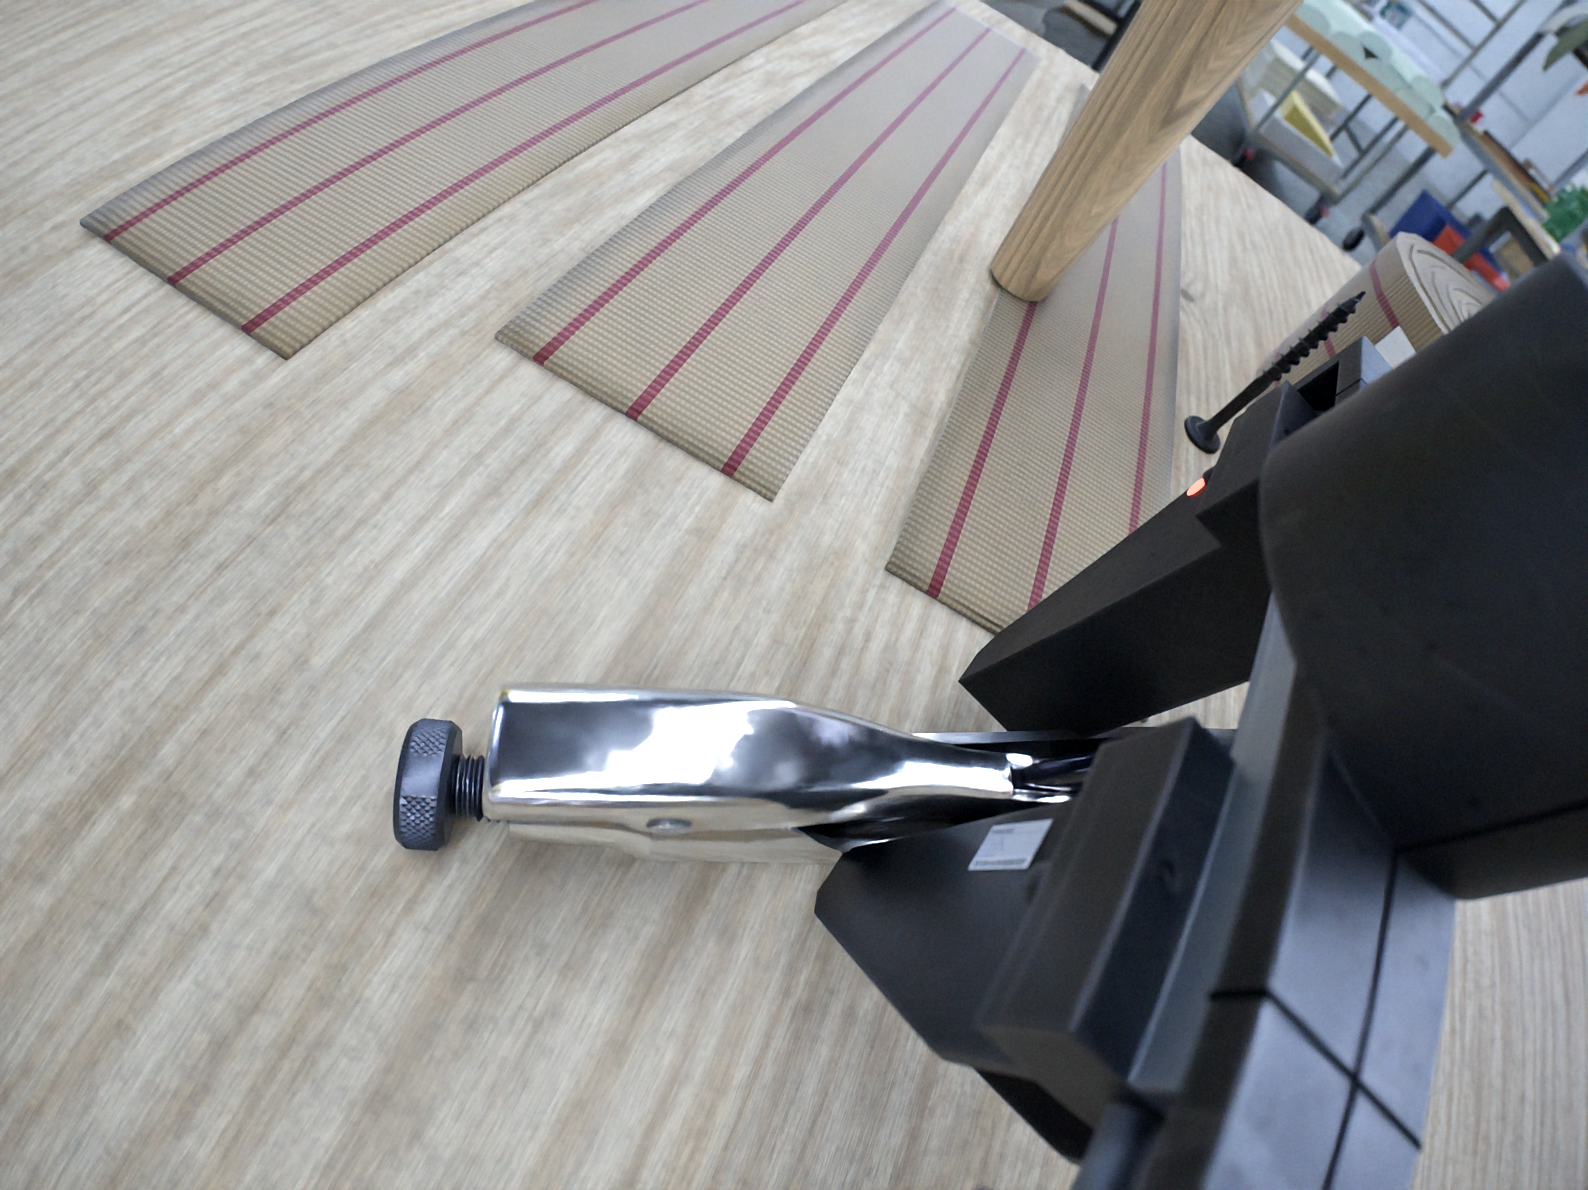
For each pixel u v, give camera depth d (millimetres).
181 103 200
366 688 139
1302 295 438
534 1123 111
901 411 234
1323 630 59
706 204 254
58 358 145
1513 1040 190
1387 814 56
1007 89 426
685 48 313
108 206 169
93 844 106
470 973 120
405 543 157
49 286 153
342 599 146
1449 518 50
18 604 118
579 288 211
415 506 162
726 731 107
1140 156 231
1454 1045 181
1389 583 54
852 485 211
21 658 114
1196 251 401
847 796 110
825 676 176
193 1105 92
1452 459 51
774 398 215
